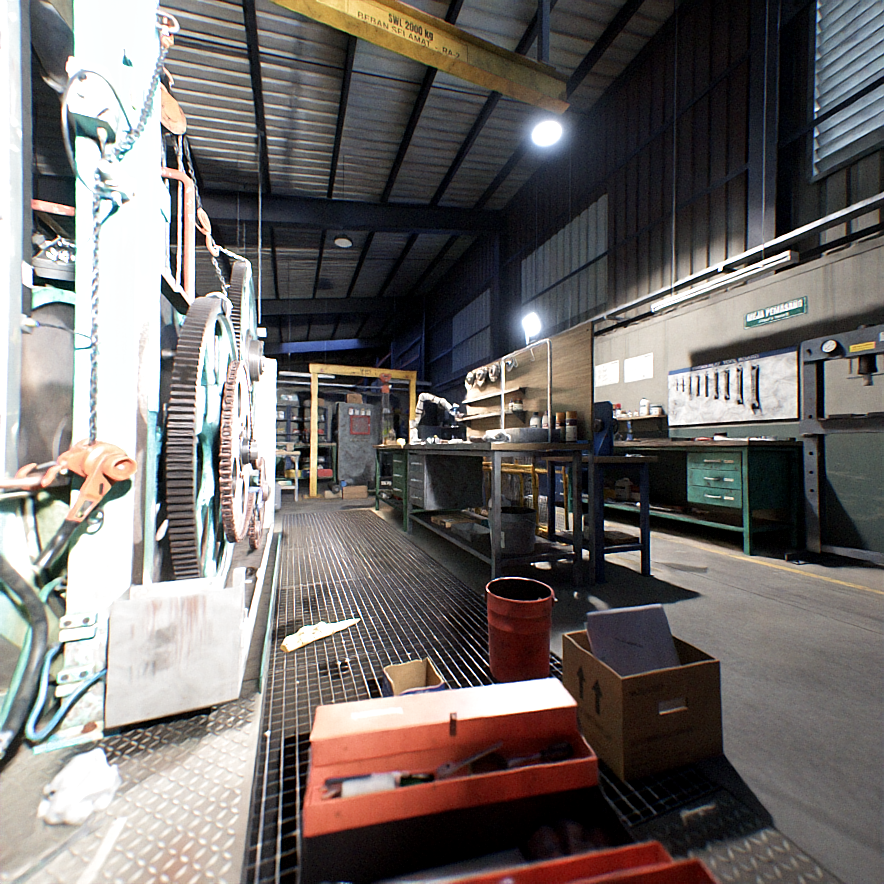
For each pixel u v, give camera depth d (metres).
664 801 0.948
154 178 1.381
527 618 1.361
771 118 3.663
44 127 5.188
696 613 2.001
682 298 3.915
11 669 1.120
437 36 2.548
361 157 6.470
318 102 5.324
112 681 1.072
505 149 6.811
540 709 0.891
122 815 0.915
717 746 1.088
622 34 5.059
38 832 0.884
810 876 0.798
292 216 6.922
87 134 1.200
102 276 1.206
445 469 3.388
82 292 1.188
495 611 1.411
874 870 0.815
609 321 5.725
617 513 5.036
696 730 1.068
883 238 2.964
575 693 1.175
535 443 2.236
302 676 1.440
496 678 1.431
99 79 1.145
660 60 5.050
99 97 1.144
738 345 3.857
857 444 3.067
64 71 3.376
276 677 1.444
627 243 5.487
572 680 1.188
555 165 6.973
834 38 3.478
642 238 5.222
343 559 2.917
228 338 1.990
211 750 1.096
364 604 2.097
